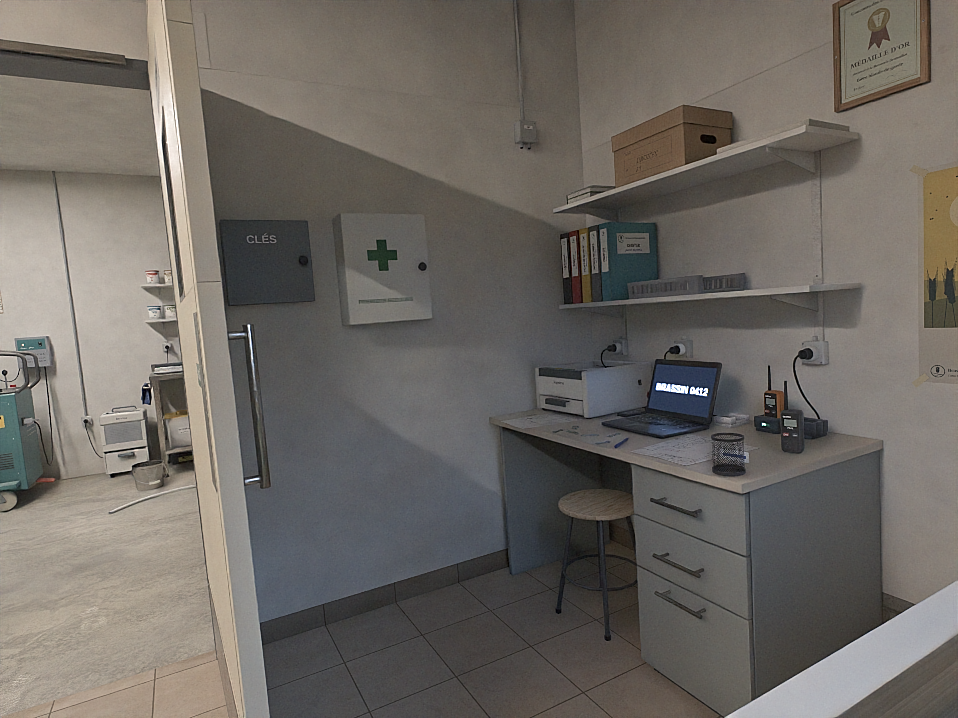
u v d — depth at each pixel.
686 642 1.661
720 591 1.532
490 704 1.754
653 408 2.262
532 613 2.261
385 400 2.370
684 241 2.305
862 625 1.718
